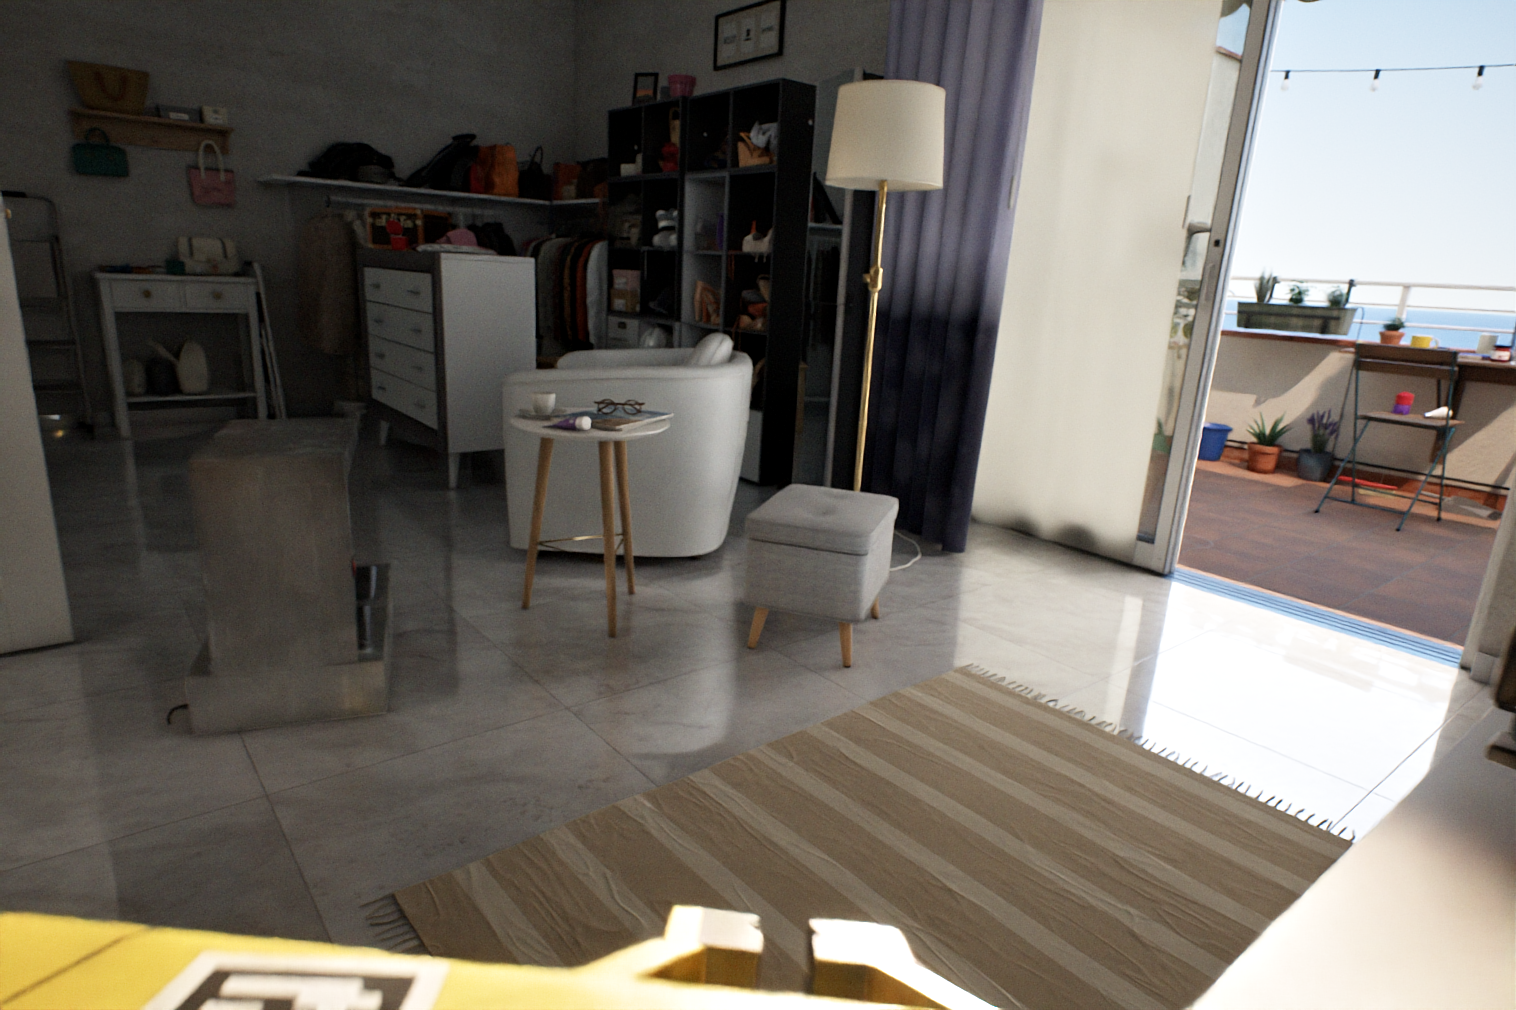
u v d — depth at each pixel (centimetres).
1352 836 166.7
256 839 149.5
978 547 336.0
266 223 486.7
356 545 300.3
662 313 456.1
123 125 437.2
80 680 199.6
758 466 410.1
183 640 222.3
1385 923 29.0
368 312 431.1
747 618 255.6
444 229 425.3
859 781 175.2
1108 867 153.3
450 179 508.0
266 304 459.2
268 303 496.5
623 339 480.8
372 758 175.2
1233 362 537.3
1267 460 502.4
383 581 233.2
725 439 285.0
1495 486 444.0
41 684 196.9
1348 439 494.6
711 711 200.9
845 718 199.9
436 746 180.7
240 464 169.6
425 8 510.5
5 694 191.9
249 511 172.3
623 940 130.8
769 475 413.2
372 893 138.4
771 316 391.2
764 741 189.3
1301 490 466.8
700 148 426.7
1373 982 26.5
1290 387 514.4
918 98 244.6
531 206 572.4
